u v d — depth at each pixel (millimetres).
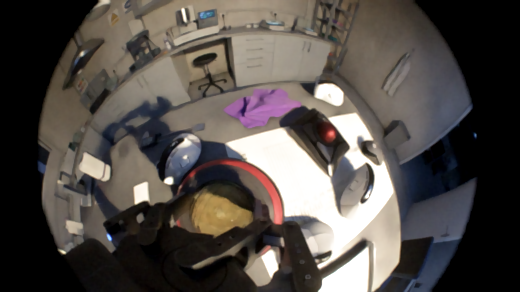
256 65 1265
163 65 791
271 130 260
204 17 555
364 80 1457
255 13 860
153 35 585
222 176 143
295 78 1660
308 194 207
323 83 257
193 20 584
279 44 1018
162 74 882
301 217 190
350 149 247
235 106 287
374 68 1068
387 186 203
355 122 286
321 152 215
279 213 130
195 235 56
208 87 1468
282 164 230
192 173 145
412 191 887
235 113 276
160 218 55
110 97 562
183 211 107
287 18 971
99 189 162
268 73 1425
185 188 135
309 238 138
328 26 814
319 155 216
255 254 62
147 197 184
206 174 144
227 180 140
